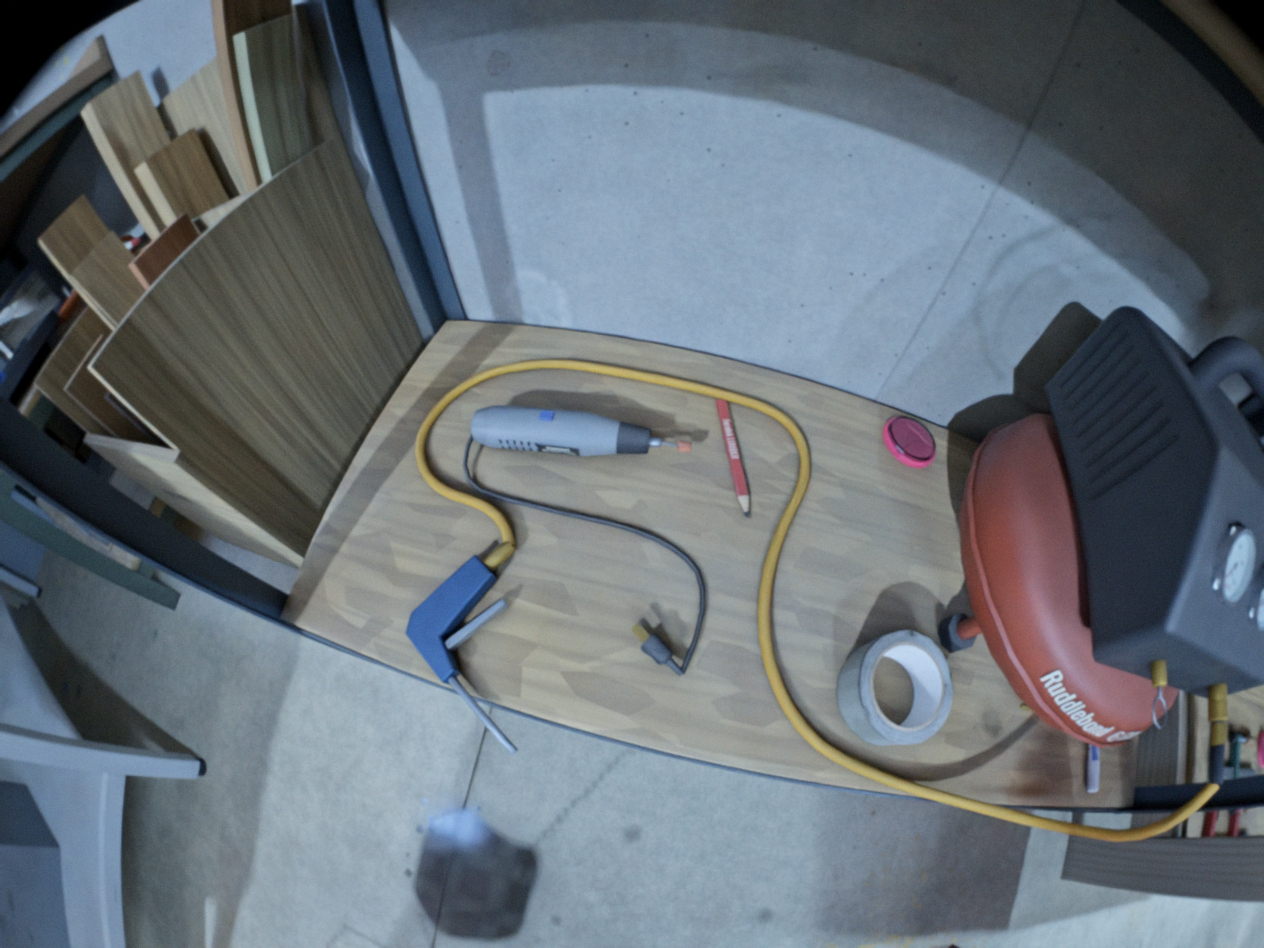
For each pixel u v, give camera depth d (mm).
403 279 502
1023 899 494
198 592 602
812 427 512
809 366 534
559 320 555
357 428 544
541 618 422
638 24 181
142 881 386
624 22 180
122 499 185
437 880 495
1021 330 361
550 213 395
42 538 252
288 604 410
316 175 274
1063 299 299
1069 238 236
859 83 196
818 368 532
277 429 399
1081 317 304
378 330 509
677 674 400
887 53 159
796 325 479
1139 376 181
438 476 468
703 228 387
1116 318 195
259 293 294
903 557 461
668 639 421
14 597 452
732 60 206
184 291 204
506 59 214
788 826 546
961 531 365
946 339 420
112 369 163
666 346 546
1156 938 413
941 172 247
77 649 519
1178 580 152
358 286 434
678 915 501
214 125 173
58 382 197
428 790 538
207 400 286
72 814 236
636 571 441
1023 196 227
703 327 521
